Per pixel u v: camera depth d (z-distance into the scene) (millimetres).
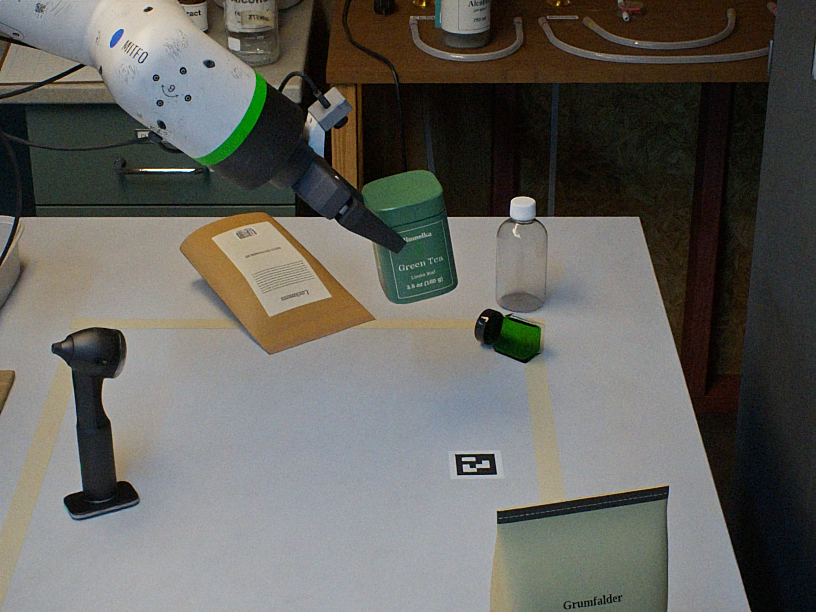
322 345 2052
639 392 1952
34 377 1986
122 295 2169
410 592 1623
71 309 2136
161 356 2029
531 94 3222
